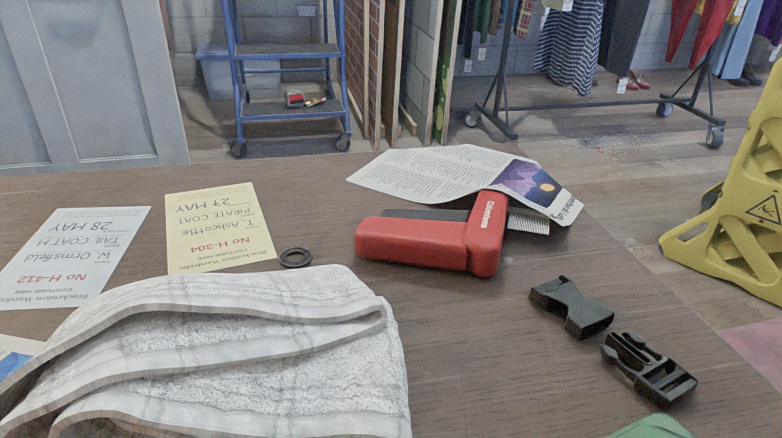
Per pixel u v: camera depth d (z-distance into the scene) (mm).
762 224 1627
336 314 269
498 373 285
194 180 468
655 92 3697
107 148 1924
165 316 235
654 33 4072
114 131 1898
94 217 407
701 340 313
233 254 371
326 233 400
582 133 2953
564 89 3681
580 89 2472
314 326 263
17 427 191
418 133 2781
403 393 240
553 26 2696
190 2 3185
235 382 227
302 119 2989
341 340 259
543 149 2734
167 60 1808
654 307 338
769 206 1595
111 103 1845
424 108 2638
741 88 3863
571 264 376
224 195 445
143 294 236
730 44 3584
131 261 361
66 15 1668
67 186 450
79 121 1847
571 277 363
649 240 2000
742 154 1599
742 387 283
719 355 303
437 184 477
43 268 350
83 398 194
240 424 213
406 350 298
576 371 288
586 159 2641
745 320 1619
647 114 3278
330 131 2845
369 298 282
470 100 3394
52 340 224
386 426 224
